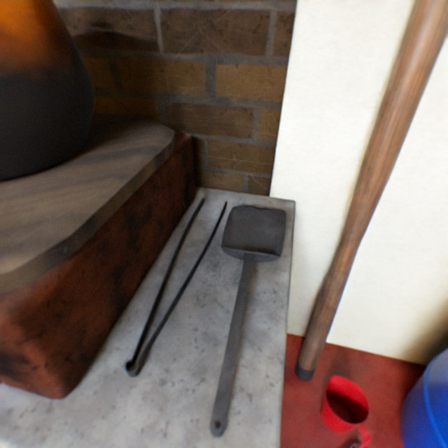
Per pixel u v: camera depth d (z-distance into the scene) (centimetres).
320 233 77.0
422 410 72.3
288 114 60.4
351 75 53.3
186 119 66.0
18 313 24.9
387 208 67.7
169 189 53.4
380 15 47.3
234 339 37.8
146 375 36.7
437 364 73.2
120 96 66.7
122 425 32.3
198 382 36.1
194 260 54.0
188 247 56.9
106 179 36.8
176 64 59.2
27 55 29.9
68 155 40.0
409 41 43.8
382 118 50.1
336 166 64.7
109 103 68.5
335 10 48.4
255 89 58.2
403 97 46.8
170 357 38.7
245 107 60.9
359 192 57.9
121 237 39.1
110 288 38.5
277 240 55.2
